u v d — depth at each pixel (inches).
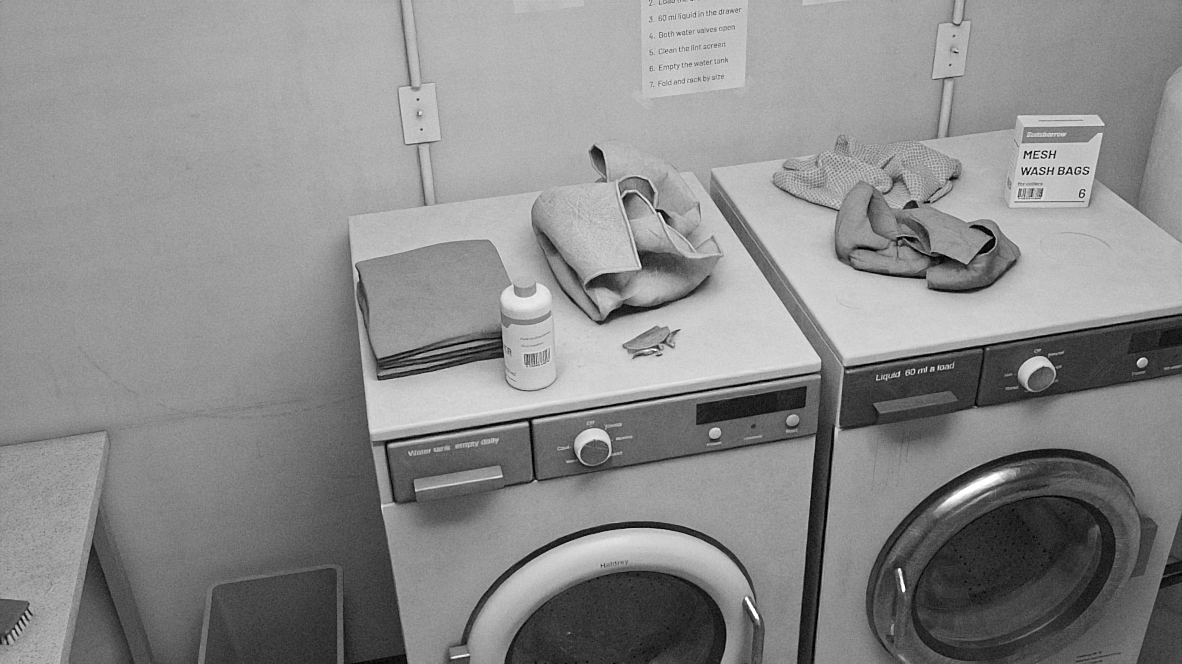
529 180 94.27
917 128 98.93
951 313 75.08
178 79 84.67
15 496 91.49
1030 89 99.18
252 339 96.65
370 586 112.84
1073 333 74.47
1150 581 88.76
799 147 97.62
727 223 86.40
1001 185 89.42
